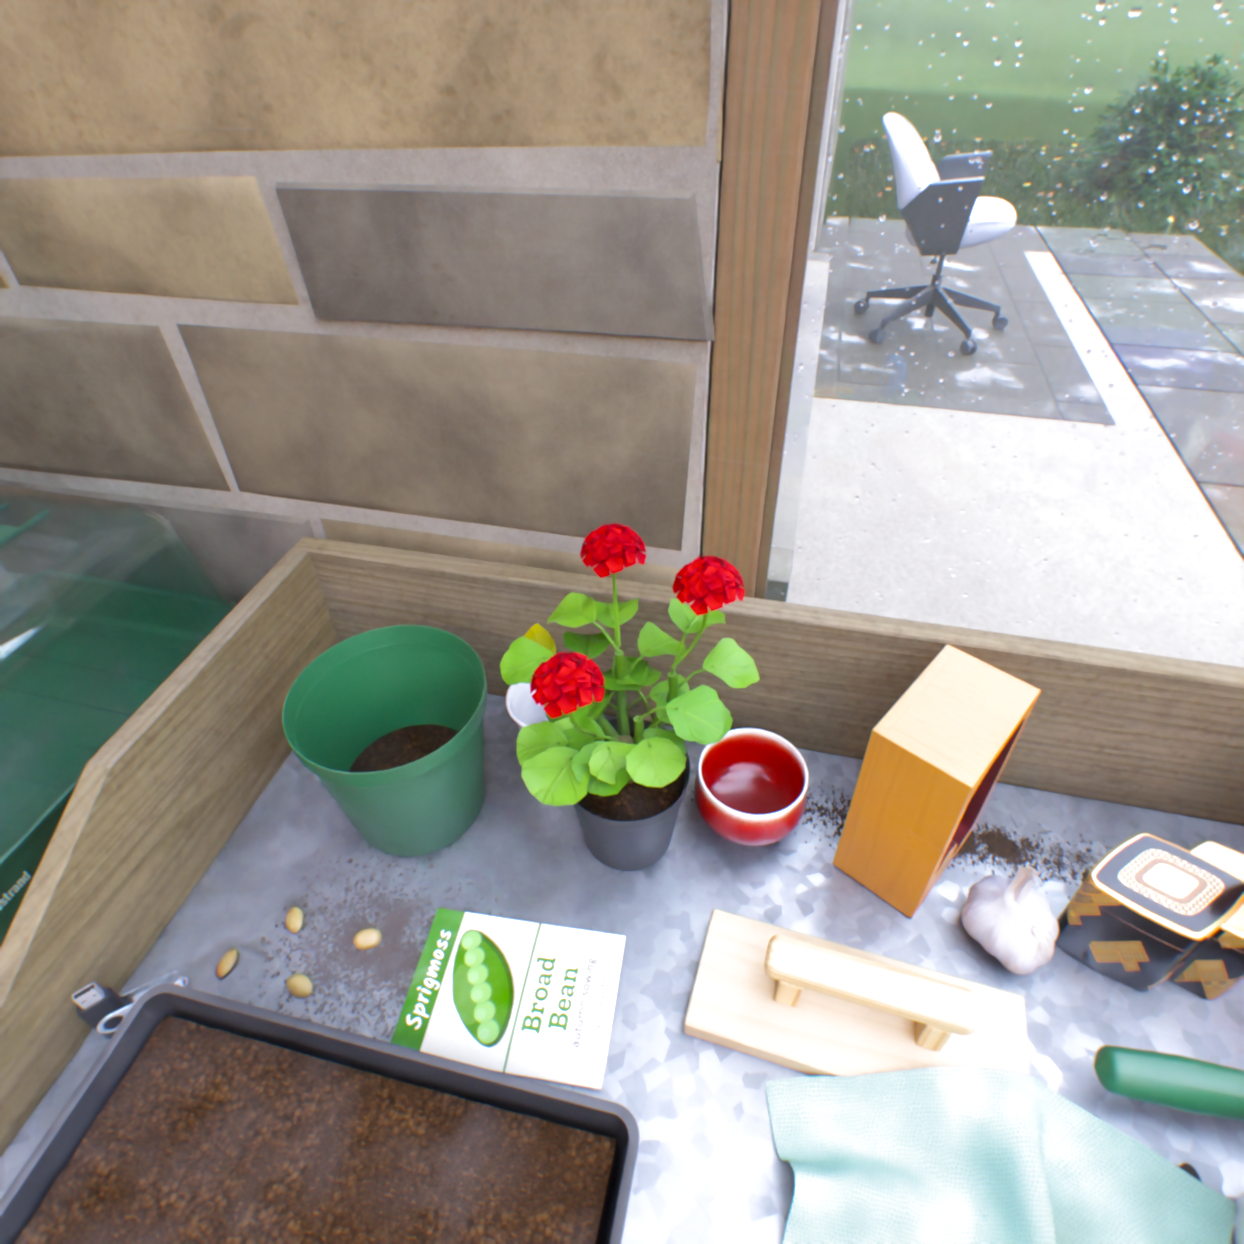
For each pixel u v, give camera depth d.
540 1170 0.387
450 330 0.517
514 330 0.505
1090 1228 0.390
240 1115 0.408
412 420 0.566
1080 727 0.548
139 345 0.585
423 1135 0.400
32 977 0.431
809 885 0.544
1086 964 0.495
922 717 0.463
